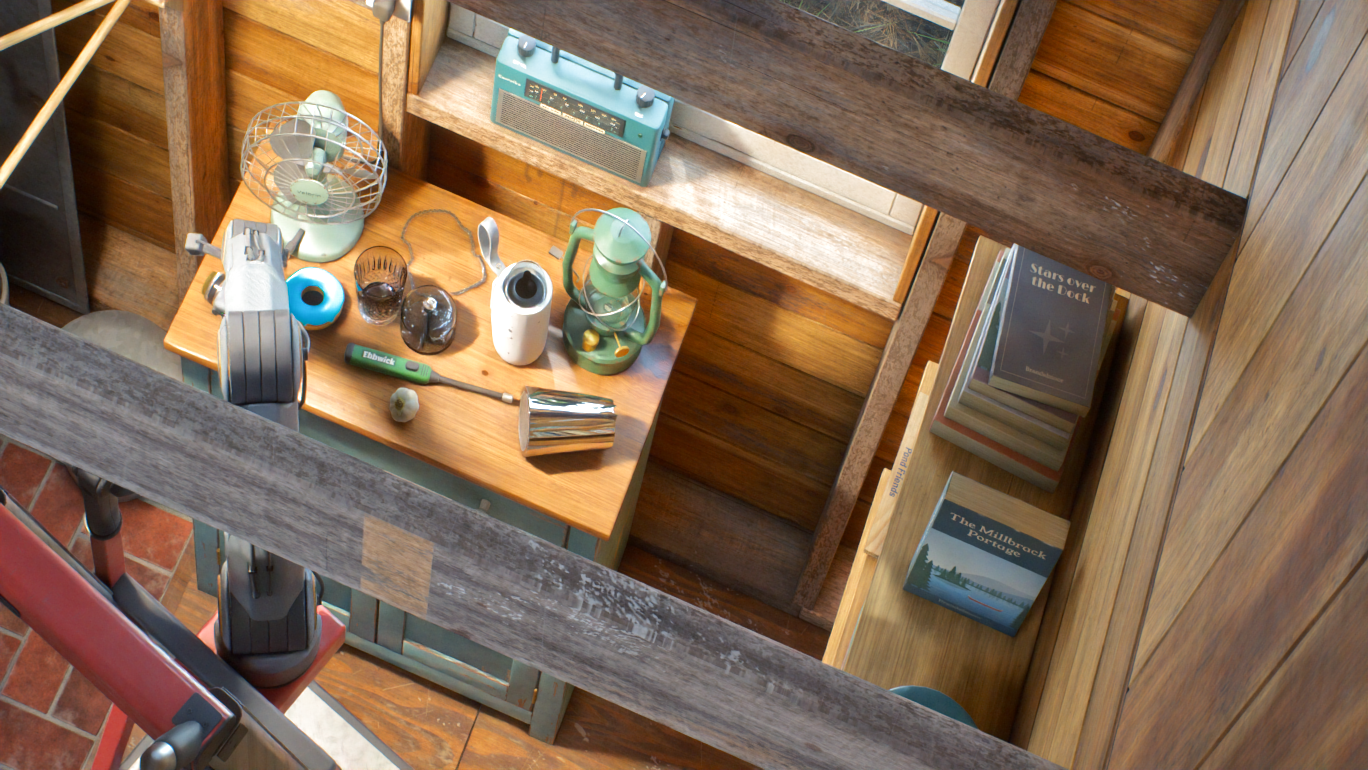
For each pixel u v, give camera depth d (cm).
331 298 387.6
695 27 254.1
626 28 258.3
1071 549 294.3
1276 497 184.9
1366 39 212.6
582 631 224.1
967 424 304.3
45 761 440.8
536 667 233.6
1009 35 328.1
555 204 424.6
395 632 441.8
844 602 362.6
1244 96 277.6
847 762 225.2
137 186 470.5
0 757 439.9
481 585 224.2
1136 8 337.8
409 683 457.6
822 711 219.7
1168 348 269.8
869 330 419.8
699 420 462.4
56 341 224.3
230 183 457.5
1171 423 249.7
